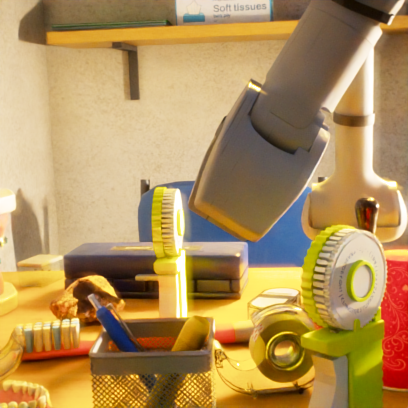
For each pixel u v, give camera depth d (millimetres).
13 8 1924
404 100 2092
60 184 2222
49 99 2191
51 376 752
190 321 520
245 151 648
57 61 2174
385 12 649
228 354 796
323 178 1686
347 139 966
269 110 660
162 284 856
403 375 681
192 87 2145
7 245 1848
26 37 2015
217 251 1018
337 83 664
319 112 681
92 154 2200
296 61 661
